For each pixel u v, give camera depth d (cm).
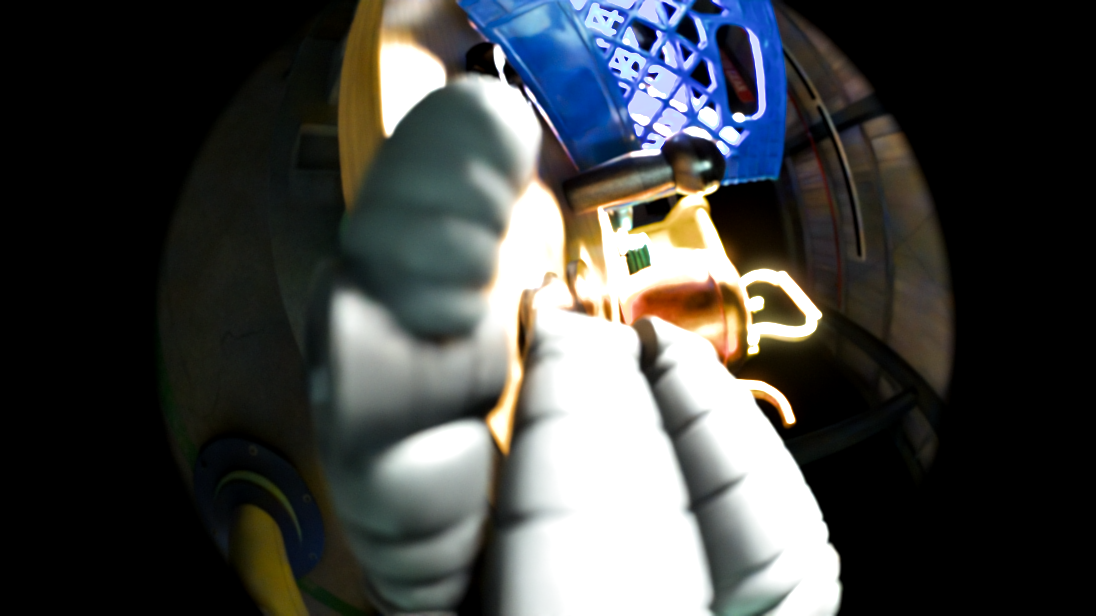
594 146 21.1
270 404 34.7
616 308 28.3
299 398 44.4
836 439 75.0
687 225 107.5
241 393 25.9
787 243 278.7
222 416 17.4
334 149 38.8
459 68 7.1
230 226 20.4
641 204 309.3
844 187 100.3
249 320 31.3
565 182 18.1
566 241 16.2
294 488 31.0
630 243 51.7
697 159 12.5
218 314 20.2
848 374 151.3
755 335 22.6
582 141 20.6
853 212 75.9
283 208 28.9
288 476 30.9
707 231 90.4
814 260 224.8
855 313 145.3
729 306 21.3
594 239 24.9
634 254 52.6
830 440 78.6
